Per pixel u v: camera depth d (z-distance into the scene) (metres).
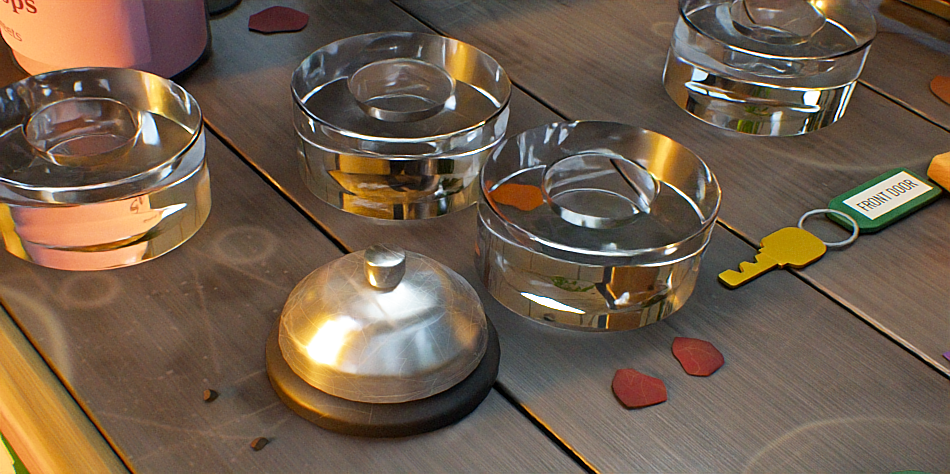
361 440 0.428
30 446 0.424
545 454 0.427
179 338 0.462
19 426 0.429
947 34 0.664
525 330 0.474
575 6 0.669
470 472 0.419
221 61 0.610
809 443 0.437
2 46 0.611
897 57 0.643
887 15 0.677
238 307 0.476
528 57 0.626
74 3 0.536
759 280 0.502
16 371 0.445
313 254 0.502
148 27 0.560
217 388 0.443
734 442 0.435
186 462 0.417
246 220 0.516
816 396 0.454
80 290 0.479
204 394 0.441
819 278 0.505
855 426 0.444
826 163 0.568
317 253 0.502
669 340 0.473
